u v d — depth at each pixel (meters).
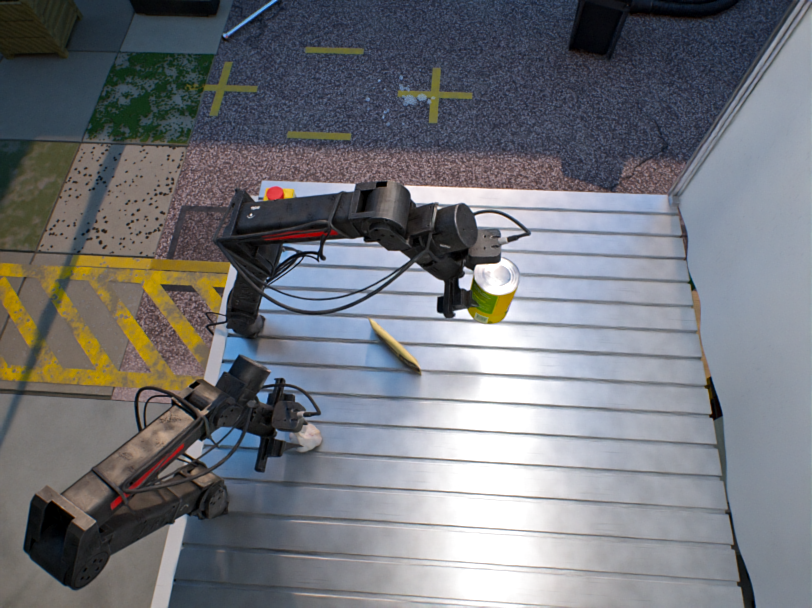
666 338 1.166
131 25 2.900
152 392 2.045
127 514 0.782
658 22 2.809
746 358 1.006
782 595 0.884
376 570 0.992
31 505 0.666
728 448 1.056
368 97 2.641
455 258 0.825
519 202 1.322
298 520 1.043
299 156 2.499
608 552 0.995
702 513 1.019
